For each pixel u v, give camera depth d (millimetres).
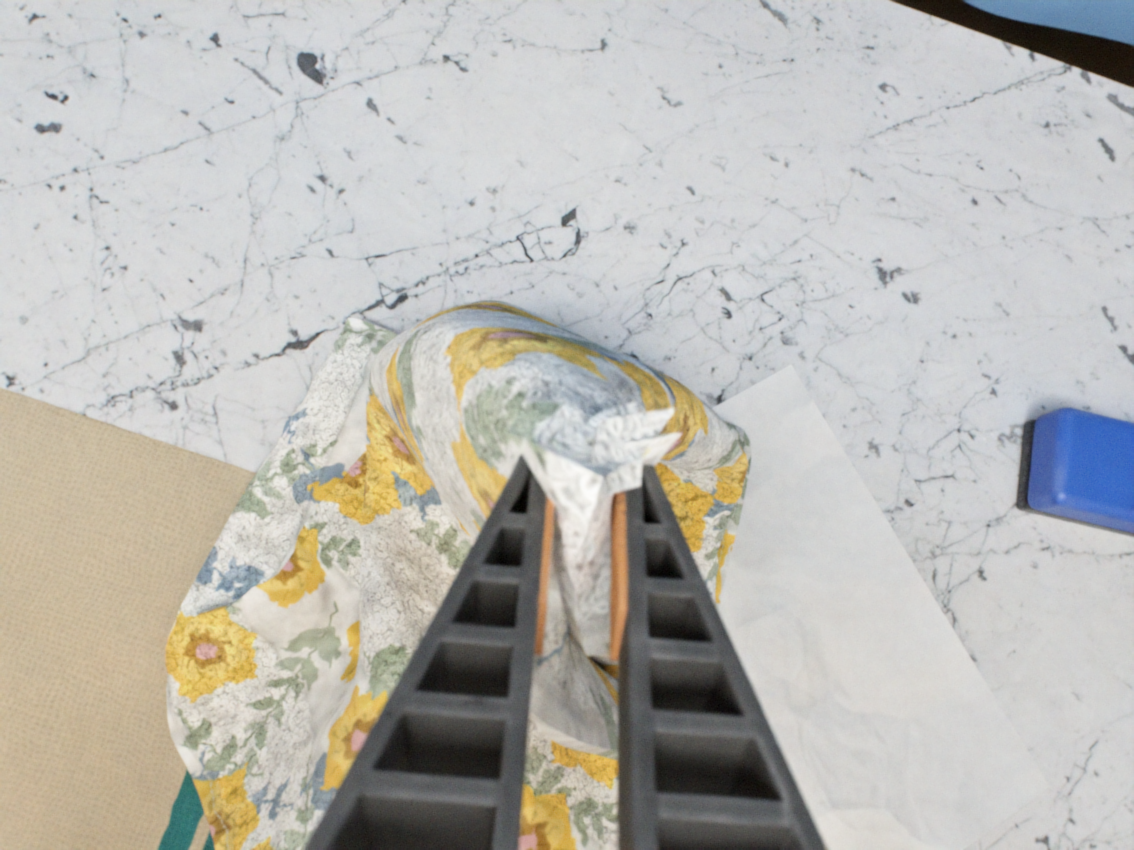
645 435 125
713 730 94
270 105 414
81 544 364
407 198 411
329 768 297
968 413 415
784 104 441
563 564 125
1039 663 394
